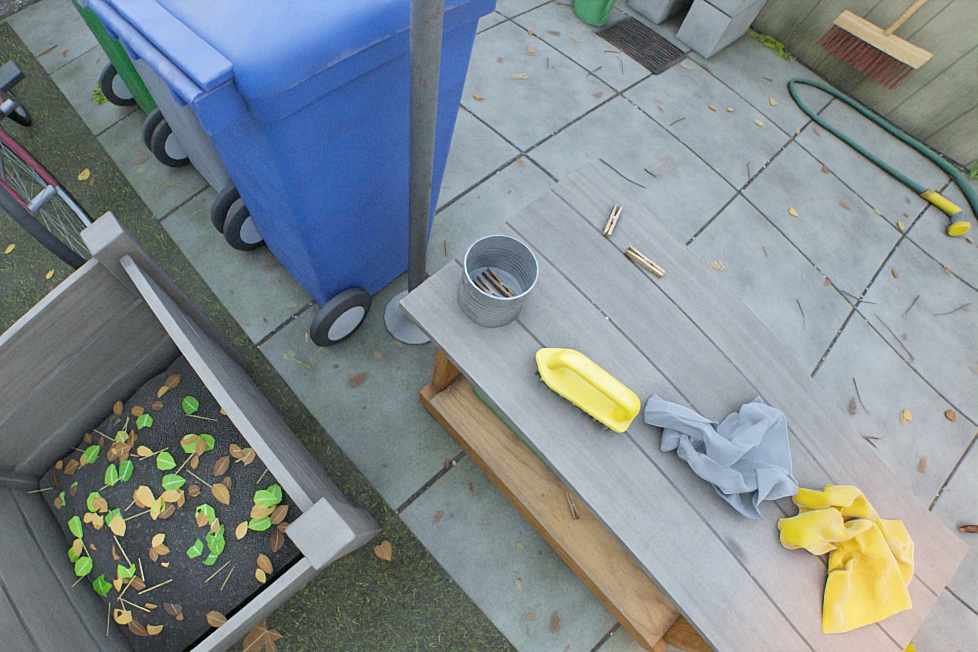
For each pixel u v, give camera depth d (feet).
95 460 2.953
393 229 3.519
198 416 3.062
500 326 2.190
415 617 3.639
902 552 1.820
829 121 5.341
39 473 3.114
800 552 1.899
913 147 5.229
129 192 4.768
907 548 1.864
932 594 1.833
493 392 2.104
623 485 1.993
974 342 4.393
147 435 2.970
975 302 4.546
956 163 5.175
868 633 1.786
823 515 1.774
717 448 1.813
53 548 2.847
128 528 2.754
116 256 2.200
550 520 3.414
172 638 2.743
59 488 2.991
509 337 2.177
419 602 3.672
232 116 1.789
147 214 4.676
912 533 1.914
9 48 5.622
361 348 4.264
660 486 1.991
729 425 2.054
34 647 2.136
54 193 3.492
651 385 2.120
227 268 4.488
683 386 2.121
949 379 4.258
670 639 3.069
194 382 3.213
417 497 3.916
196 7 1.612
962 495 3.892
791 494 1.874
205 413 3.102
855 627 1.778
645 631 3.184
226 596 2.817
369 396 4.143
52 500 2.995
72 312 2.332
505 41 5.503
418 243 3.064
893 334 4.387
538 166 4.880
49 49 5.580
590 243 2.327
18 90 5.357
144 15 1.681
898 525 1.909
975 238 4.815
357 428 4.065
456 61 2.312
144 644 2.727
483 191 4.756
